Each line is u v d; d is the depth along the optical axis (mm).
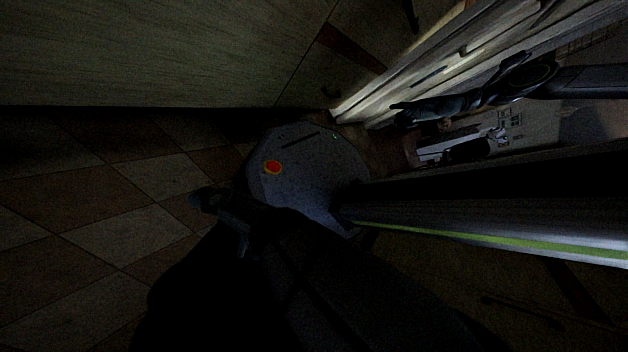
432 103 355
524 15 408
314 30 264
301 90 448
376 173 1270
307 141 369
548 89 265
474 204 194
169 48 202
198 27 192
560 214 141
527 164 211
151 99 270
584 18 505
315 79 419
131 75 216
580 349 299
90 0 138
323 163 400
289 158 320
